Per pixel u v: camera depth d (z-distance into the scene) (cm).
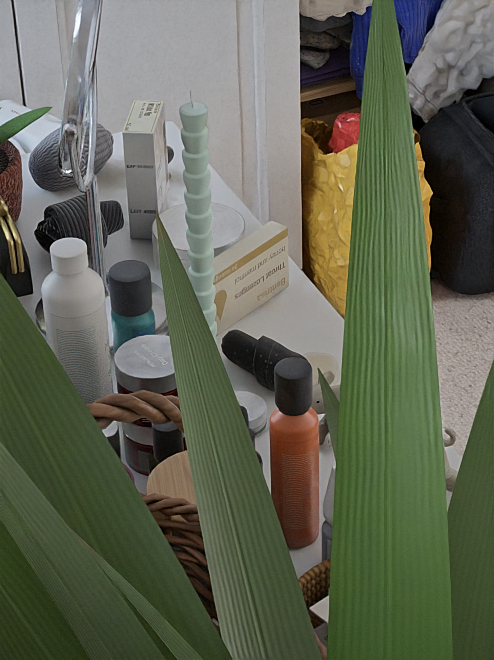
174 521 114.7
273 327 153.7
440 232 325.0
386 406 50.7
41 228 161.3
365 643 52.6
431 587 52.0
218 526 66.4
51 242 163.2
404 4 318.5
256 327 153.7
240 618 64.8
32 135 254.5
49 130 255.4
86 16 134.2
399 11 318.5
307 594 122.7
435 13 327.3
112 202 163.6
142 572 54.8
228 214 163.0
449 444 132.8
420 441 50.7
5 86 277.9
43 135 254.5
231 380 147.3
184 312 72.2
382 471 51.2
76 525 54.4
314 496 127.3
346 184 303.2
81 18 134.1
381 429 50.8
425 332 49.8
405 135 48.7
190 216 140.1
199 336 71.6
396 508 51.5
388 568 52.1
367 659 52.8
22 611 50.9
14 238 155.0
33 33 274.9
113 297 143.5
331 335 152.4
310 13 316.4
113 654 47.6
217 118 298.5
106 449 54.4
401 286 49.7
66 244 134.8
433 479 51.0
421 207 49.0
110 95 287.4
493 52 334.0
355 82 329.7
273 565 66.6
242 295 153.5
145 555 54.8
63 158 137.6
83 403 54.3
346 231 305.2
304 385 121.4
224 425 69.3
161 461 127.7
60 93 282.6
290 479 125.6
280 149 306.7
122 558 54.7
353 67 326.1
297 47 296.7
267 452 139.2
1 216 157.5
